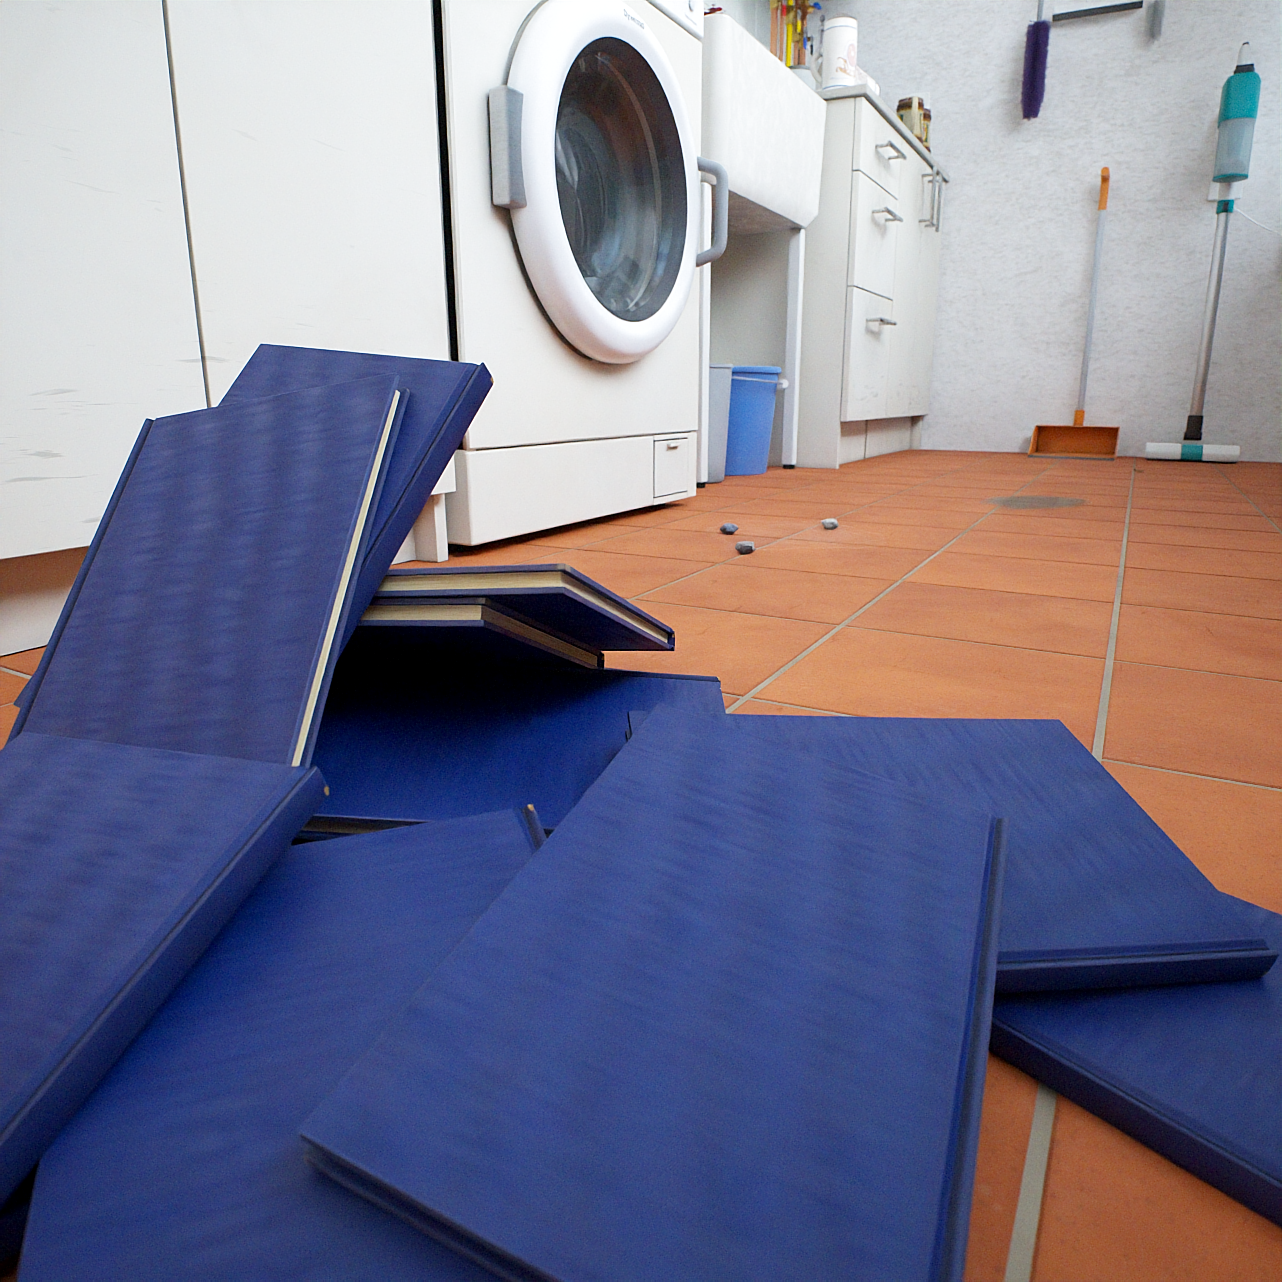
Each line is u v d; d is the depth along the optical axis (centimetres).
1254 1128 21.1
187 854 23.0
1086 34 256.8
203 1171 17.7
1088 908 27.2
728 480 195.9
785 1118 18.8
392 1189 16.6
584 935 22.7
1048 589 86.4
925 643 67.7
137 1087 19.1
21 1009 19.5
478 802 30.8
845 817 28.2
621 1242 16.2
